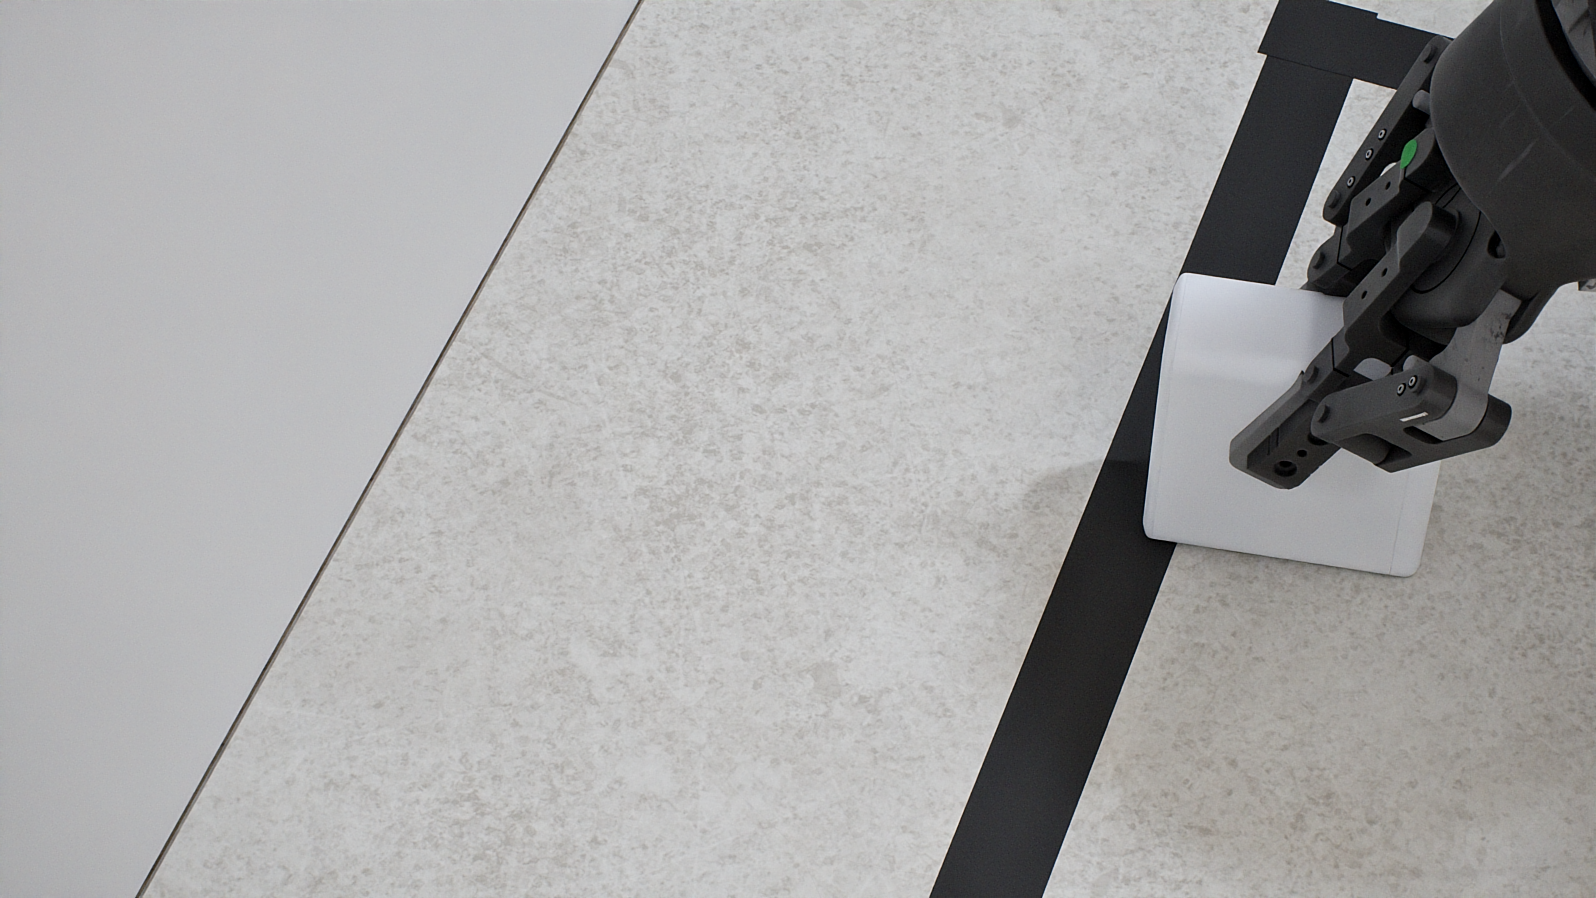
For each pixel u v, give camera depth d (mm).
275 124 1016
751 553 1149
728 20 1285
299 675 1121
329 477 1130
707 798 1096
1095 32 1283
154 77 934
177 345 994
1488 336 1023
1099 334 1203
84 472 960
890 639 1131
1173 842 1089
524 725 1111
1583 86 981
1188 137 1254
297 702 1115
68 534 961
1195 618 1136
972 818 1093
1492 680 1124
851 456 1172
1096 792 1099
